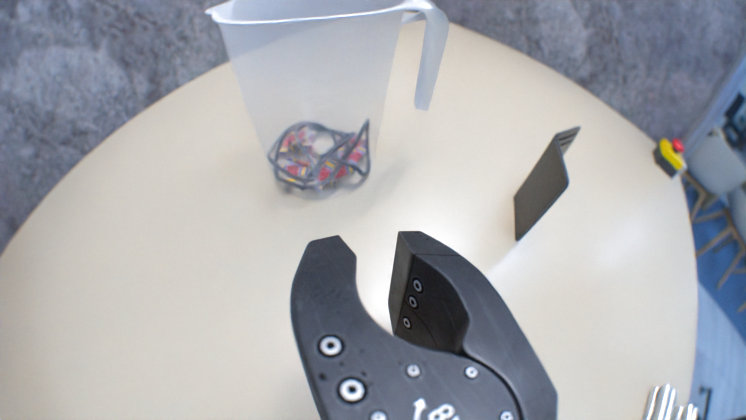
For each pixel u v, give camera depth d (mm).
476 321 83
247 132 345
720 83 262
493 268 263
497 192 322
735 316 893
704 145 856
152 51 321
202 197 279
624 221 322
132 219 249
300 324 77
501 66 559
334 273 102
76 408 109
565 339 222
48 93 178
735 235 887
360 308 85
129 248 229
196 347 189
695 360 765
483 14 642
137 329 184
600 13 422
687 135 410
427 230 282
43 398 90
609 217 322
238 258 244
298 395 183
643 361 201
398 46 550
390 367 68
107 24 214
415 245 127
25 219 204
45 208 229
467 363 69
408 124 379
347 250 119
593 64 528
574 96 542
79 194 256
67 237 215
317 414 176
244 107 379
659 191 386
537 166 266
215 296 219
